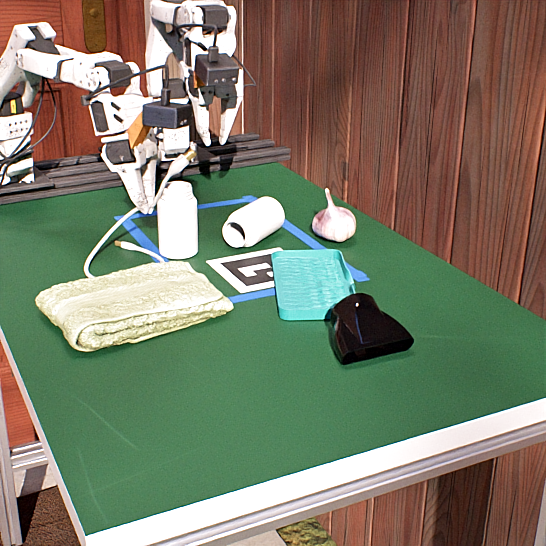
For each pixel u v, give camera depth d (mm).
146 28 1624
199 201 1209
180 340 824
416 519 1348
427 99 1136
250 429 687
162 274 907
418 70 1144
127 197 1220
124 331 804
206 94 1067
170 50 1204
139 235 1081
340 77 1332
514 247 1028
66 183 1218
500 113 1010
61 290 863
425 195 1178
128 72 968
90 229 1098
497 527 1155
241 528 645
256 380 757
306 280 951
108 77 948
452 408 721
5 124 1107
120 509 593
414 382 759
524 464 1080
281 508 666
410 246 1063
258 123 1640
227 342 822
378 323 797
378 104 1246
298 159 1511
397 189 1239
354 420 701
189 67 1063
